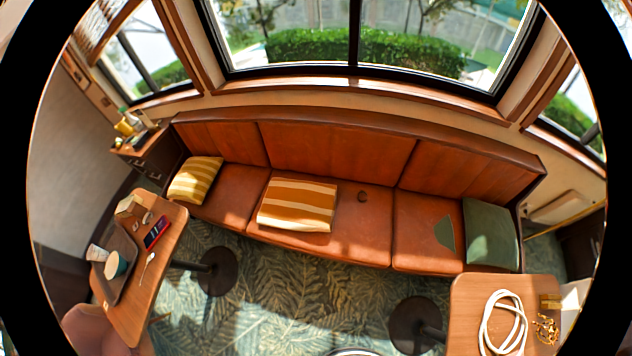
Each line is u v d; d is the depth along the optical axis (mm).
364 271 1018
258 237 778
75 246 877
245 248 1165
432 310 799
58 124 576
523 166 449
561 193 521
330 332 825
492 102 480
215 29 534
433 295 864
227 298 961
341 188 872
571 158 325
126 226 512
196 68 603
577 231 545
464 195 702
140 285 373
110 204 1403
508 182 529
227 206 867
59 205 701
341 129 640
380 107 636
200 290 988
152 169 964
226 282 1008
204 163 924
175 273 1055
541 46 181
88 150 1025
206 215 851
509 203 630
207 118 769
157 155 858
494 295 283
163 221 500
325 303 928
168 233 486
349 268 1039
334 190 790
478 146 510
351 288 966
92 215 1148
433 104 517
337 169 814
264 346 787
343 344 777
